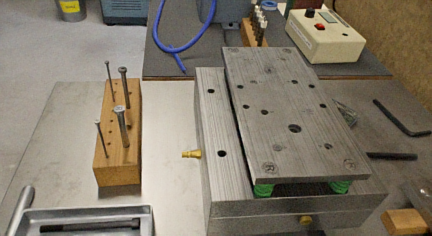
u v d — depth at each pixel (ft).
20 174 1.522
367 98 2.169
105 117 1.630
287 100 1.203
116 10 7.930
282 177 0.924
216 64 2.385
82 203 1.423
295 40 2.673
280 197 1.010
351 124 1.911
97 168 1.387
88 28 8.133
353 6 3.086
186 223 1.380
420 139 1.884
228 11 2.845
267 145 1.015
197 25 2.871
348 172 0.950
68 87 2.062
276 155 0.985
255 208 1.043
